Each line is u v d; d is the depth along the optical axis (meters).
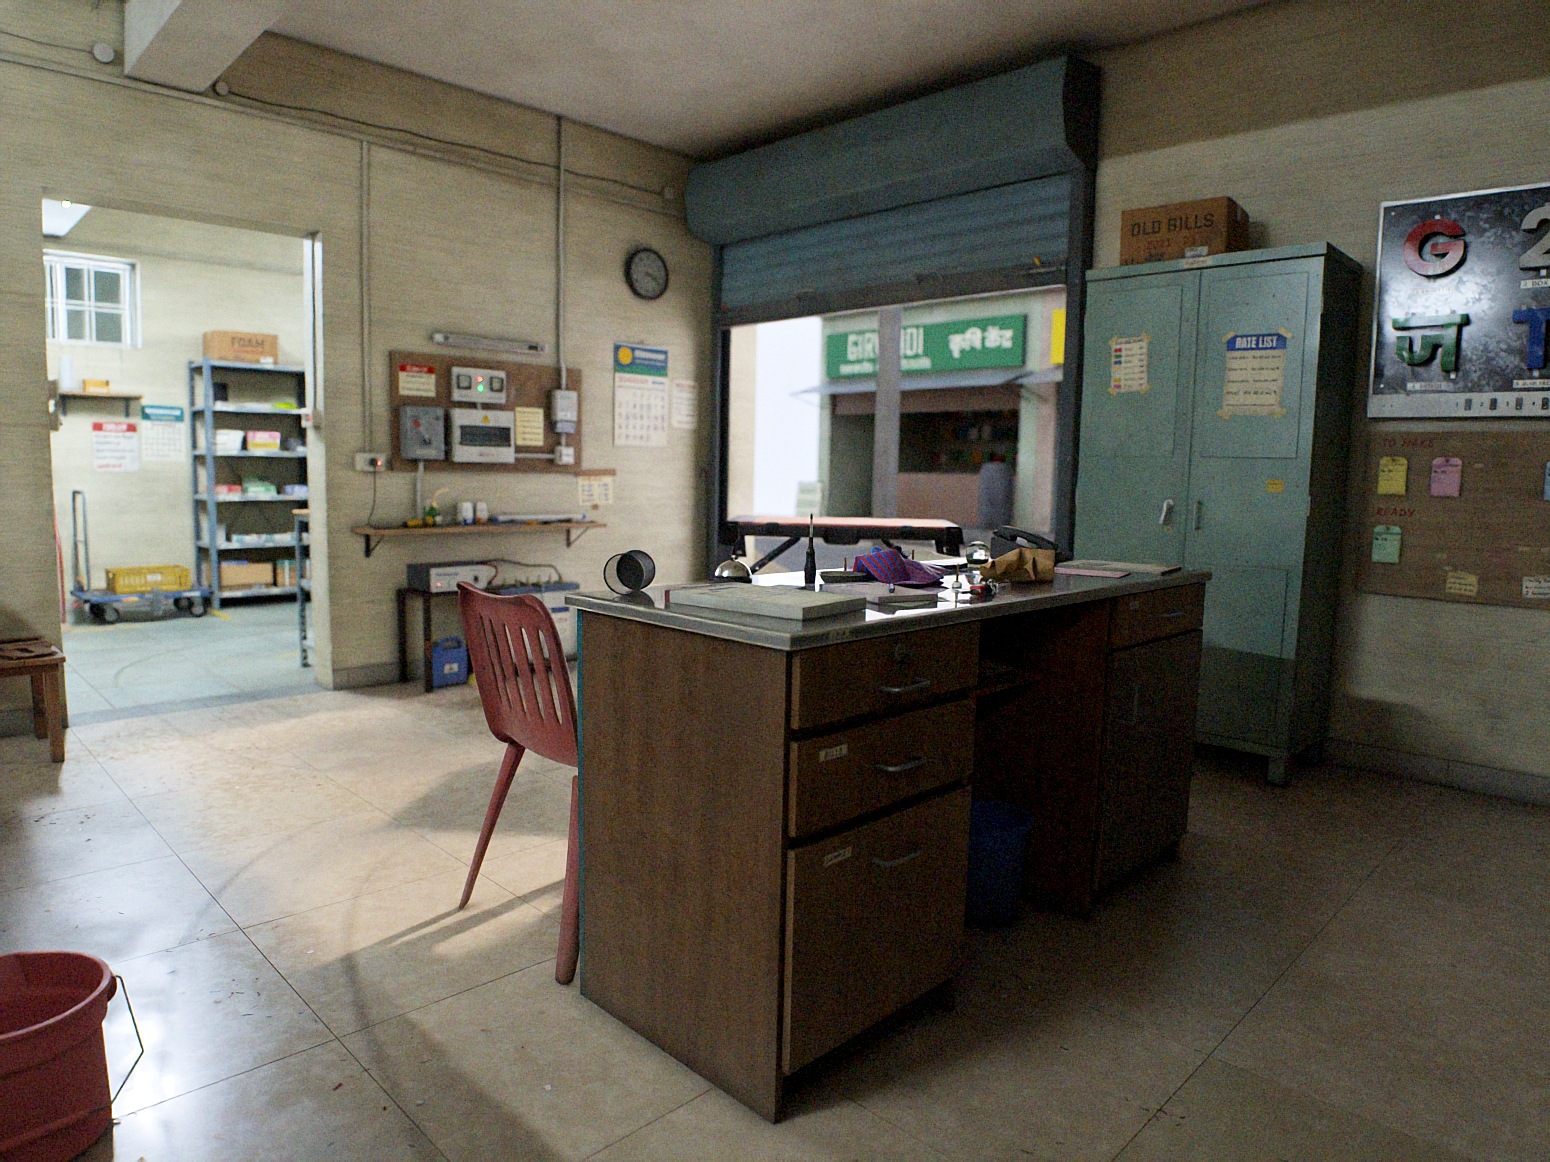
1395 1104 1.667
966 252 4.738
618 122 5.356
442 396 4.939
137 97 3.852
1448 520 3.443
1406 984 2.087
